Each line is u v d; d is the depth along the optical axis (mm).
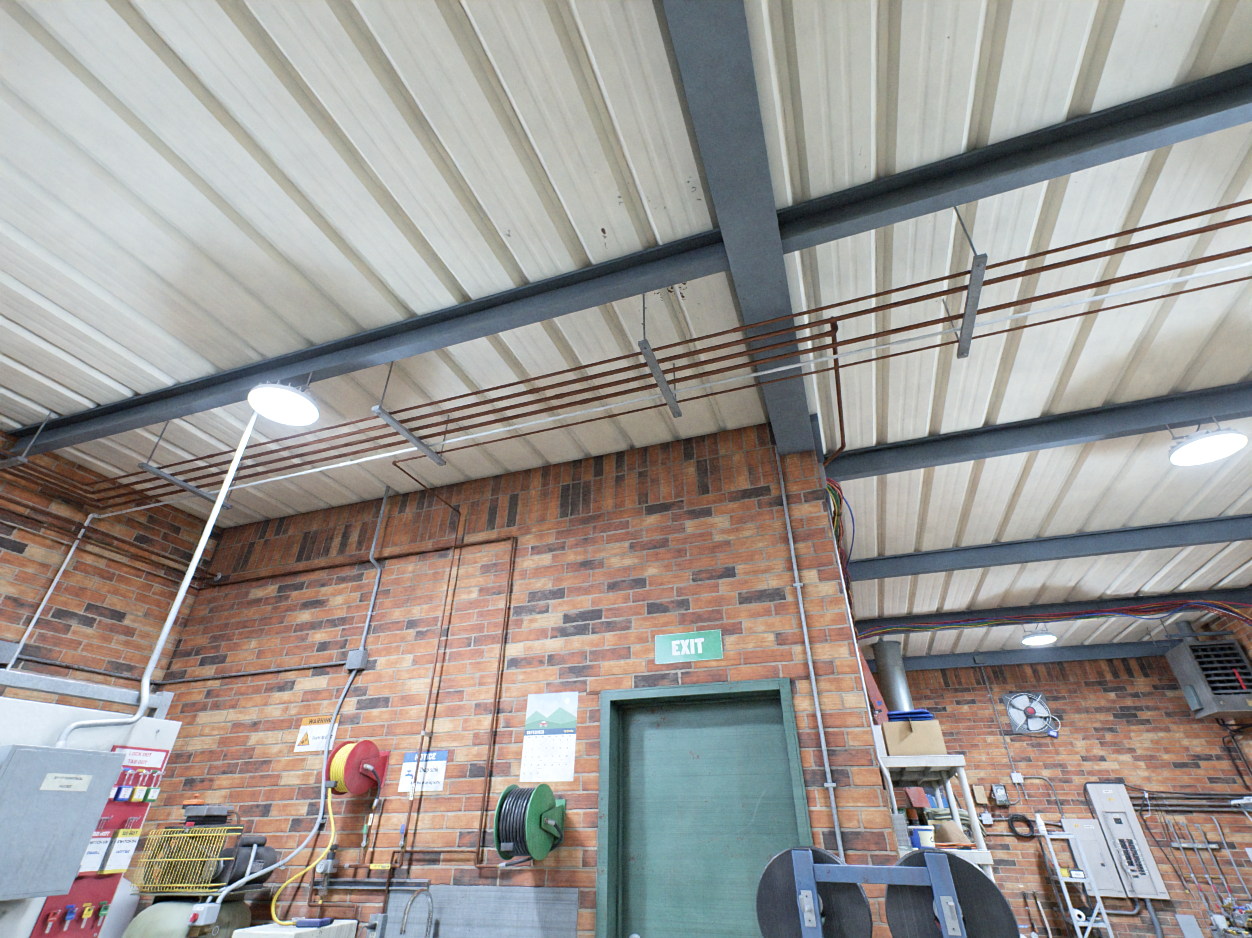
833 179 2289
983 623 6571
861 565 5505
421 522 4202
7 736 1940
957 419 3619
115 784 2176
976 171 2231
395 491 4435
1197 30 1919
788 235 2306
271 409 2884
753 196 2070
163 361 3177
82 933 2032
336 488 4339
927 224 2460
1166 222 2118
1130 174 2288
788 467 3443
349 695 3696
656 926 2720
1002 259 2614
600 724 3075
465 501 4159
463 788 3168
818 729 2742
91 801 1987
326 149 2192
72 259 2622
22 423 3700
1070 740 7514
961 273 2298
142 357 3197
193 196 2359
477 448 3906
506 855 2741
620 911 2770
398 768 3350
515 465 4069
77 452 3948
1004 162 2207
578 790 2966
